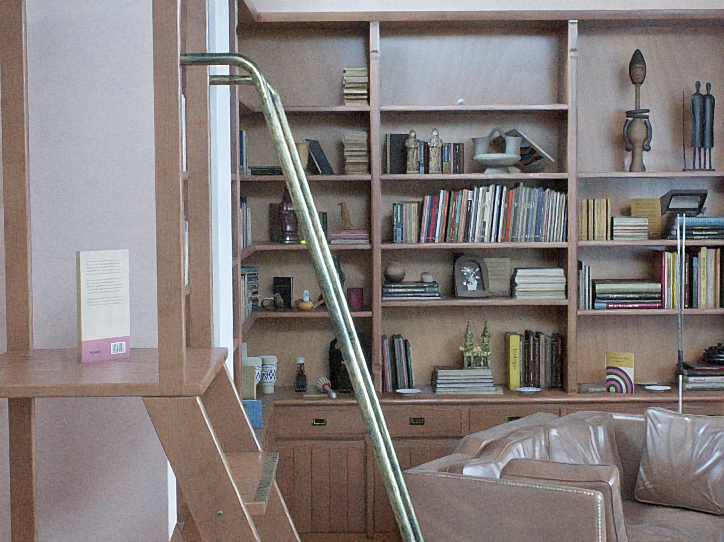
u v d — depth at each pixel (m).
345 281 7.389
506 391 7.153
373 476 7.006
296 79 7.323
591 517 4.984
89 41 3.020
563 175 6.986
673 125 7.357
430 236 7.026
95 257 2.738
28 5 3.014
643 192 7.377
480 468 5.433
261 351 7.407
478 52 7.324
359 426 6.991
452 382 7.139
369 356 7.415
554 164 7.363
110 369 2.630
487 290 7.109
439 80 7.331
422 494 5.335
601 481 5.076
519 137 7.037
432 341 7.413
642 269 7.402
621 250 7.394
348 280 7.389
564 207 7.063
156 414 2.451
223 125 4.496
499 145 7.229
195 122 2.918
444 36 7.317
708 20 7.043
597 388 7.120
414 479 5.349
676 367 7.435
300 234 7.372
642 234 7.034
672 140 7.362
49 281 3.051
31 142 3.032
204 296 2.940
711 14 6.928
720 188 7.380
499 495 5.163
